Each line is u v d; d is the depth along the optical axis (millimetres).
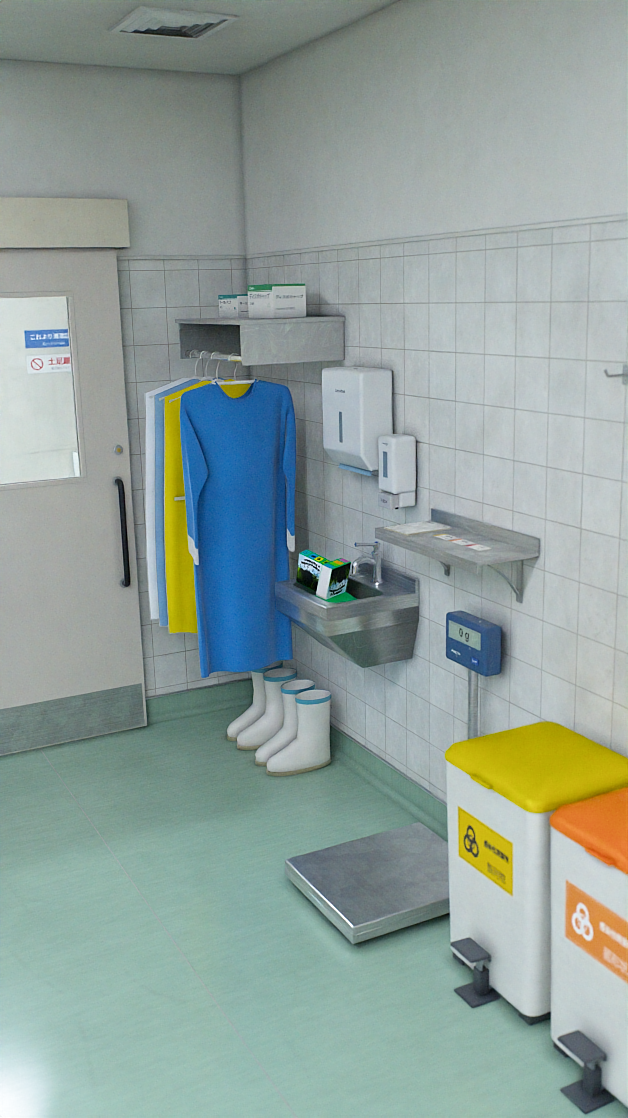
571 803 2588
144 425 4587
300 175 4115
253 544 4094
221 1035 2784
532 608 3194
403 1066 2654
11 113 4103
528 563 3183
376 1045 2732
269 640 4227
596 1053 2466
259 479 4057
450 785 2932
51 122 4175
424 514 3652
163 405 4143
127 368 4506
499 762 2796
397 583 3839
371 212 3699
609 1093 2545
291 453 4083
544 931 2715
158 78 4327
